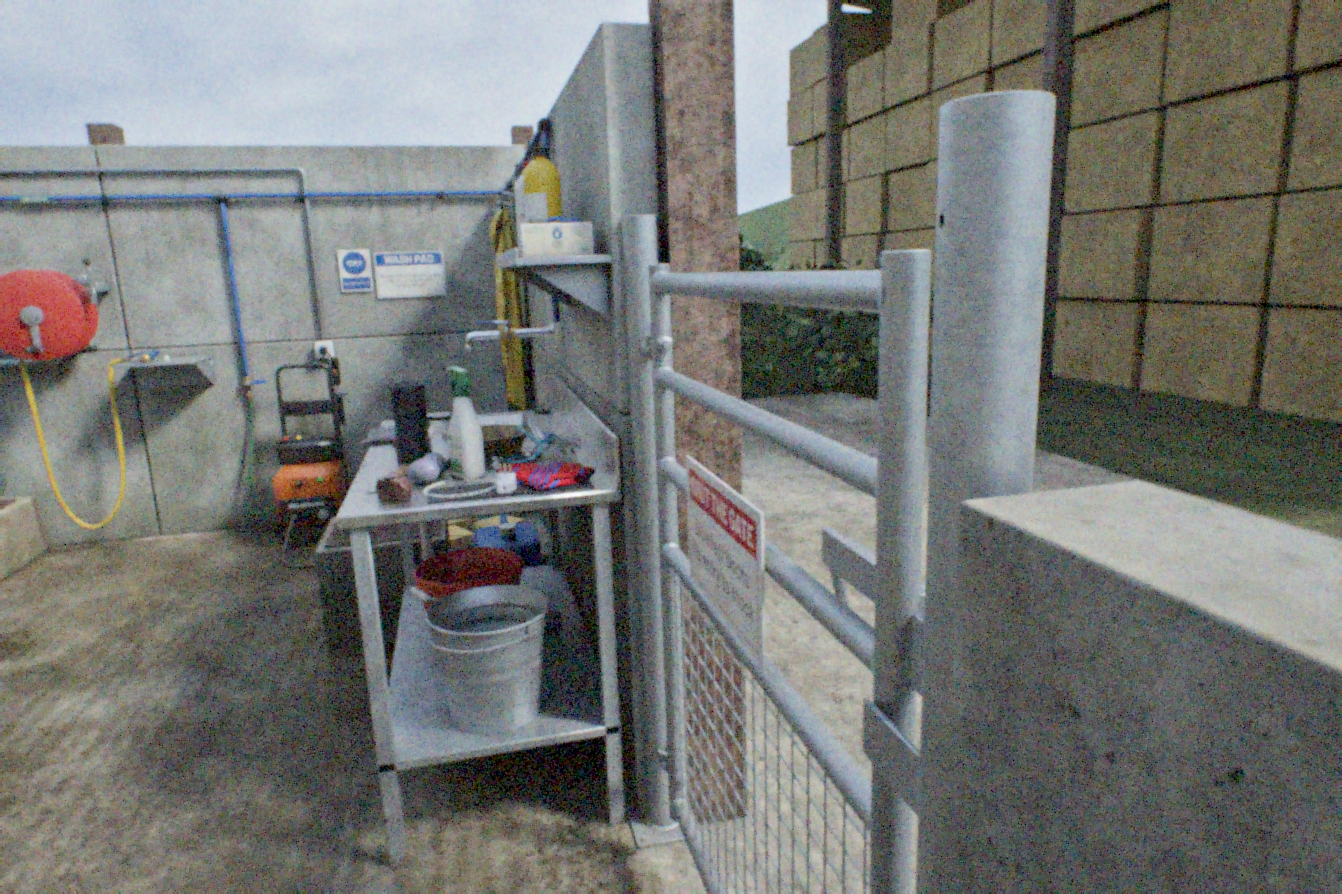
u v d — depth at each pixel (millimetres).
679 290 1392
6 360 4059
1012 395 594
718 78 1652
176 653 3015
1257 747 362
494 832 1986
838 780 919
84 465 4284
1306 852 344
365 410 4571
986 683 556
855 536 4033
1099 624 449
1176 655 401
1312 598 390
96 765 2325
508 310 3810
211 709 2609
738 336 1767
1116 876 453
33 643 3143
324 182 4302
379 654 1777
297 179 4269
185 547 4231
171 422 4344
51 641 3156
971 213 575
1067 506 546
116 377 4241
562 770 2224
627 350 1780
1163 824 417
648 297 1708
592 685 2141
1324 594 394
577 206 2125
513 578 2229
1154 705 417
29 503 4117
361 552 1726
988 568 543
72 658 3004
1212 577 419
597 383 2052
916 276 705
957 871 611
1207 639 383
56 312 3886
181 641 3115
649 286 1586
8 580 3840
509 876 1839
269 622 3260
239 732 2469
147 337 4241
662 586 1711
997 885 563
